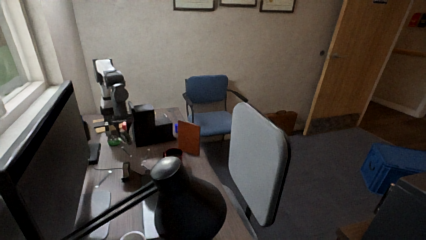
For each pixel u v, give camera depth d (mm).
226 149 2546
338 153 2523
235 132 1105
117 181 959
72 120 751
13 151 396
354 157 2459
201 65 2204
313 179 2116
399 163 1829
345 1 2121
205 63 2205
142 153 1150
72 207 643
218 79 2210
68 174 644
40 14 1067
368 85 2757
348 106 2832
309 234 1586
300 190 1980
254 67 2375
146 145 1216
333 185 2048
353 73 2580
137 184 945
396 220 590
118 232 739
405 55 3521
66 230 576
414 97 3473
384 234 625
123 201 364
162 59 2072
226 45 2175
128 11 1813
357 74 2607
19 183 387
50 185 512
